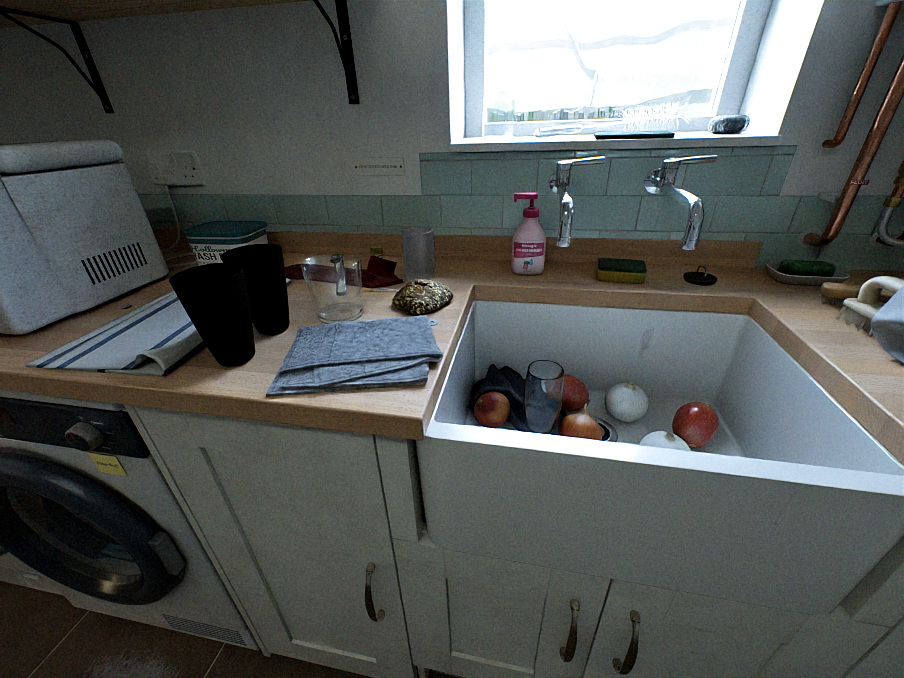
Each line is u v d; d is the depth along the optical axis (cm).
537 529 56.1
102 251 79.8
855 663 58.2
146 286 90.8
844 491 42.6
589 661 72.5
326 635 91.6
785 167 79.0
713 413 74.3
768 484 44.1
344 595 80.3
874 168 76.7
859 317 64.3
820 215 81.8
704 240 88.1
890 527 43.8
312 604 85.1
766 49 83.2
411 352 58.8
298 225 106.2
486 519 57.2
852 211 80.4
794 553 48.6
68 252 74.0
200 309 53.0
